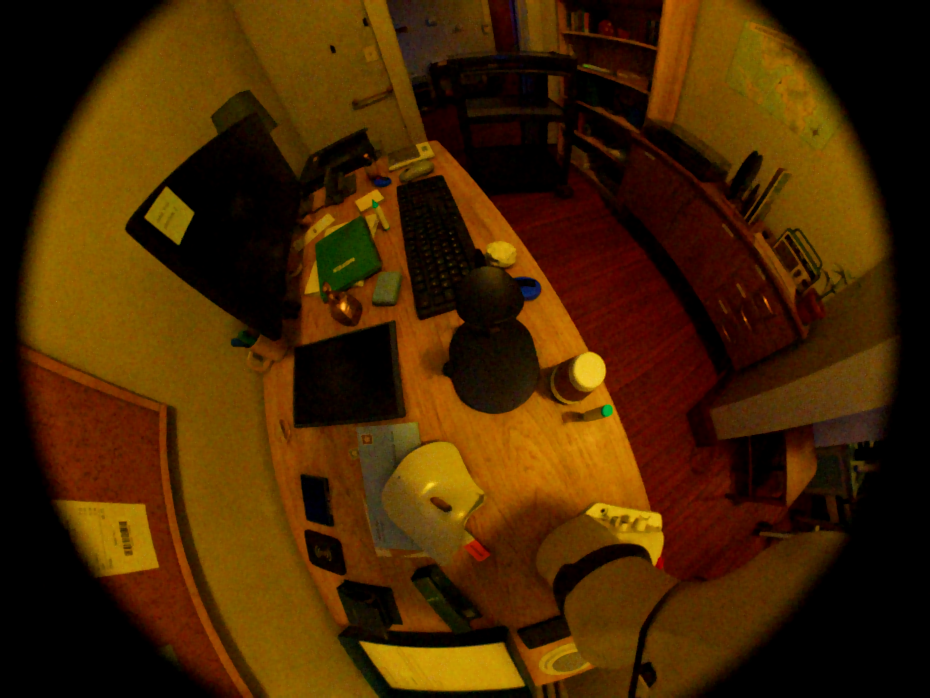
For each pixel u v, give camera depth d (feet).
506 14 4.956
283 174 1.393
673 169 2.318
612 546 0.537
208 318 1.121
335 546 0.933
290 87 2.265
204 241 0.598
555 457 1.056
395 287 1.530
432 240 1.640
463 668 0.415
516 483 1.035
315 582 0.807
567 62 2.076
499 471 1.076
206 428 0.833
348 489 1.118
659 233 3.384
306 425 1.281
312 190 2.805
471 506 0.983
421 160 2.108
